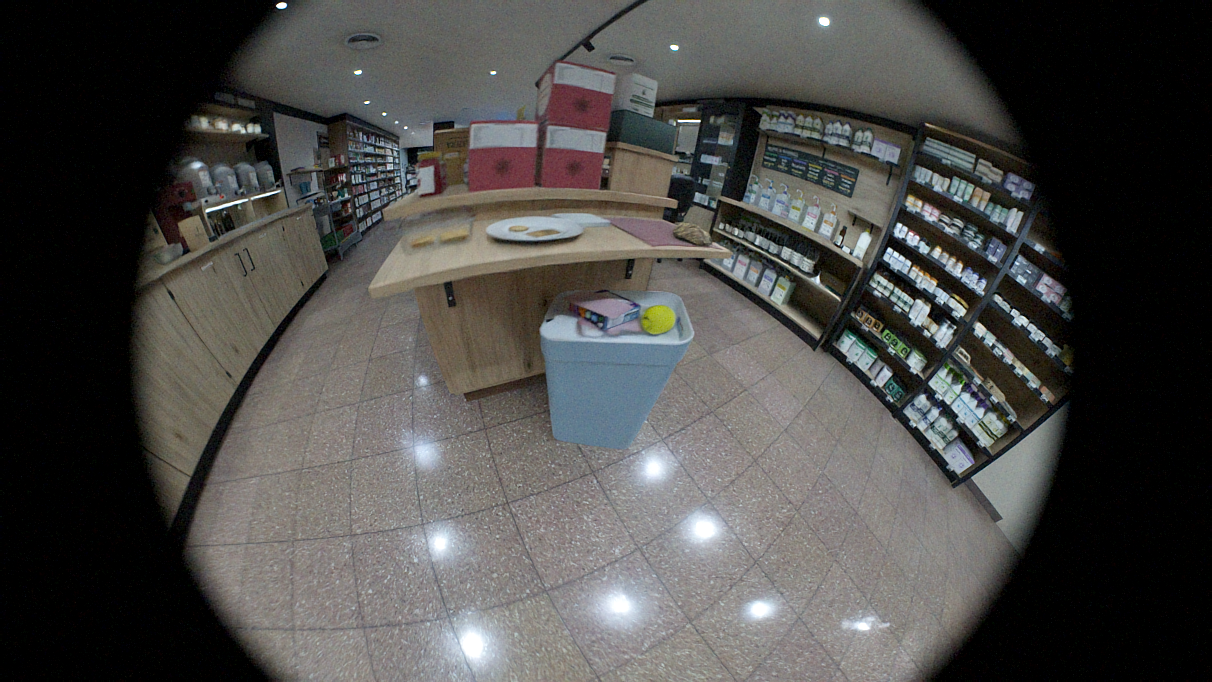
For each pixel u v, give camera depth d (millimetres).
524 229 476
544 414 987
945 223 548
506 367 925
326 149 1553
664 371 608
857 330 1567
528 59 1508
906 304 985
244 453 344
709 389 1206
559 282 815
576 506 716
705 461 889
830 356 1653
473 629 340
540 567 539
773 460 891
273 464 412
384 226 3399
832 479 785
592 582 522
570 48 1314
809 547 556
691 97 2209
